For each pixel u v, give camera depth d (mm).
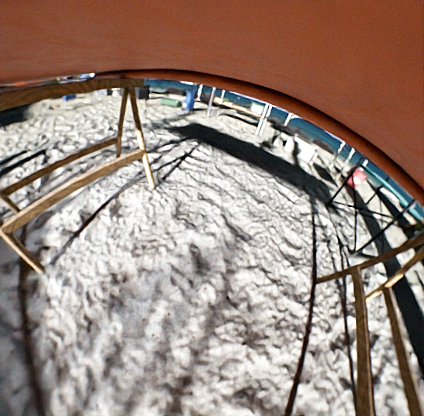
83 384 130
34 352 124
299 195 1019
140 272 412
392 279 284
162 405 151
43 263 292
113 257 418
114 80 363
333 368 232
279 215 787
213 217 668
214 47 59
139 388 169
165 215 612
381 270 600
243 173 1041
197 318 352
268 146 1763
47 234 367
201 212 674
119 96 2964
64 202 496
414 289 484
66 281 296
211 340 310
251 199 834
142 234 517
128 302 333
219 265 502
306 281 504
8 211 330
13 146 652
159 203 653
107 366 184
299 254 608
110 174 715
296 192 1041
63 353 158
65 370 133
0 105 116
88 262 372
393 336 177
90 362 174
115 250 438
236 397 189
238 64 91
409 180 158
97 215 513
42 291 236
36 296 217
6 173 451
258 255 566
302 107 230
